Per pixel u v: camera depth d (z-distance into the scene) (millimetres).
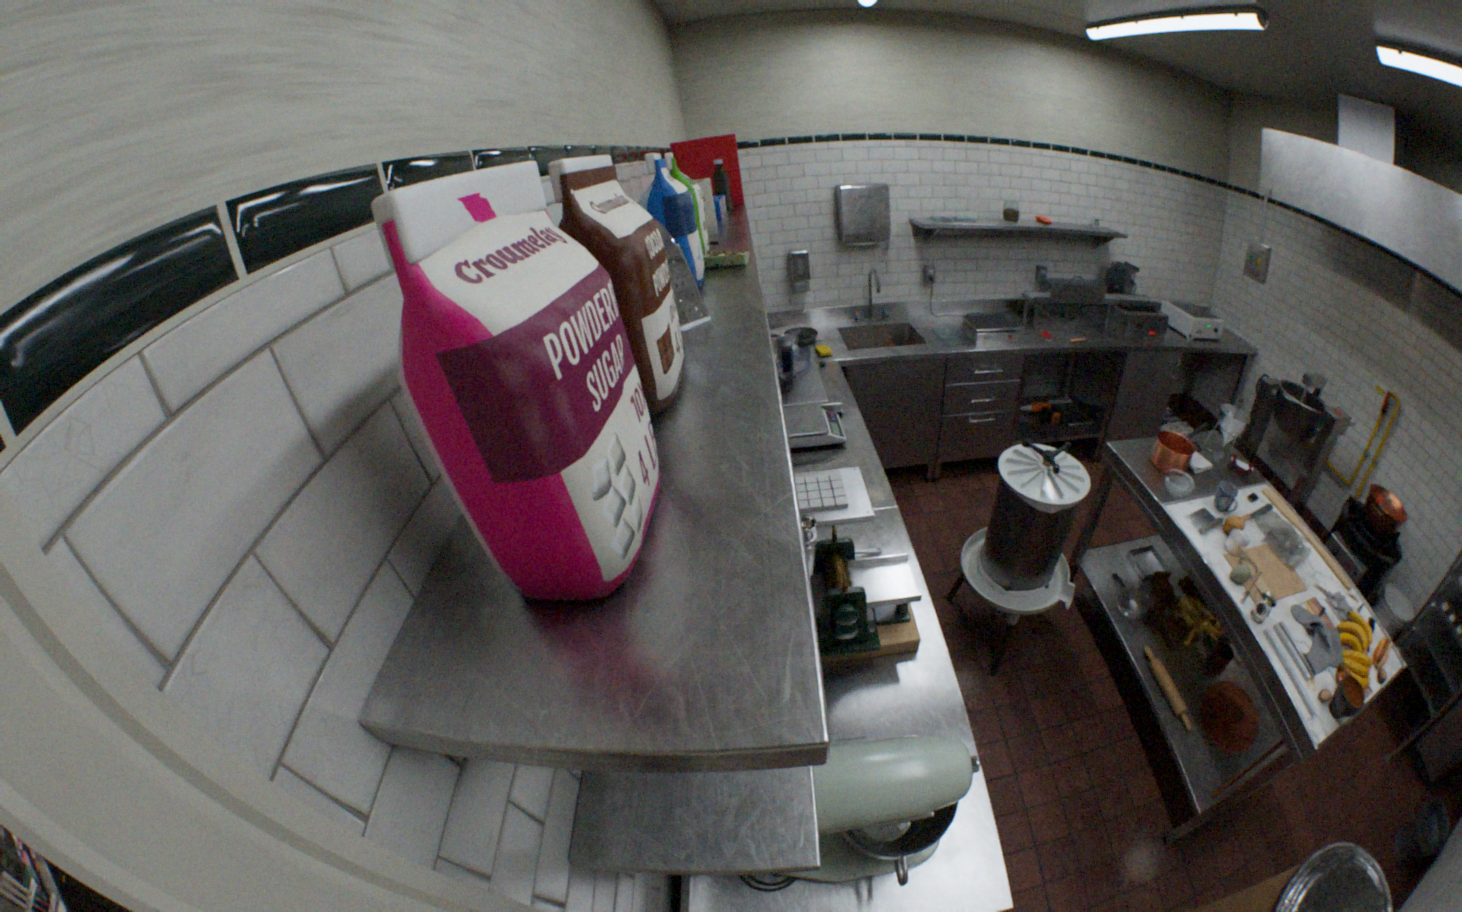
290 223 185
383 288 283
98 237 67
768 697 220
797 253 2692
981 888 665
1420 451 868
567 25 608
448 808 278
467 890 241
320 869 142
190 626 125
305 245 203
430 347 182
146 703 83
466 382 191
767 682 227
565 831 438
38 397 50
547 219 264
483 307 183
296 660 187
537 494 227
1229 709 1164
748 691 224
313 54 164
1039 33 1793
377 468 278
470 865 277
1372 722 841
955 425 2744
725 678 232
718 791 481
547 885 370
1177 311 2447
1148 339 2419
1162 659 1470
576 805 479
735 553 300
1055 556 1625
